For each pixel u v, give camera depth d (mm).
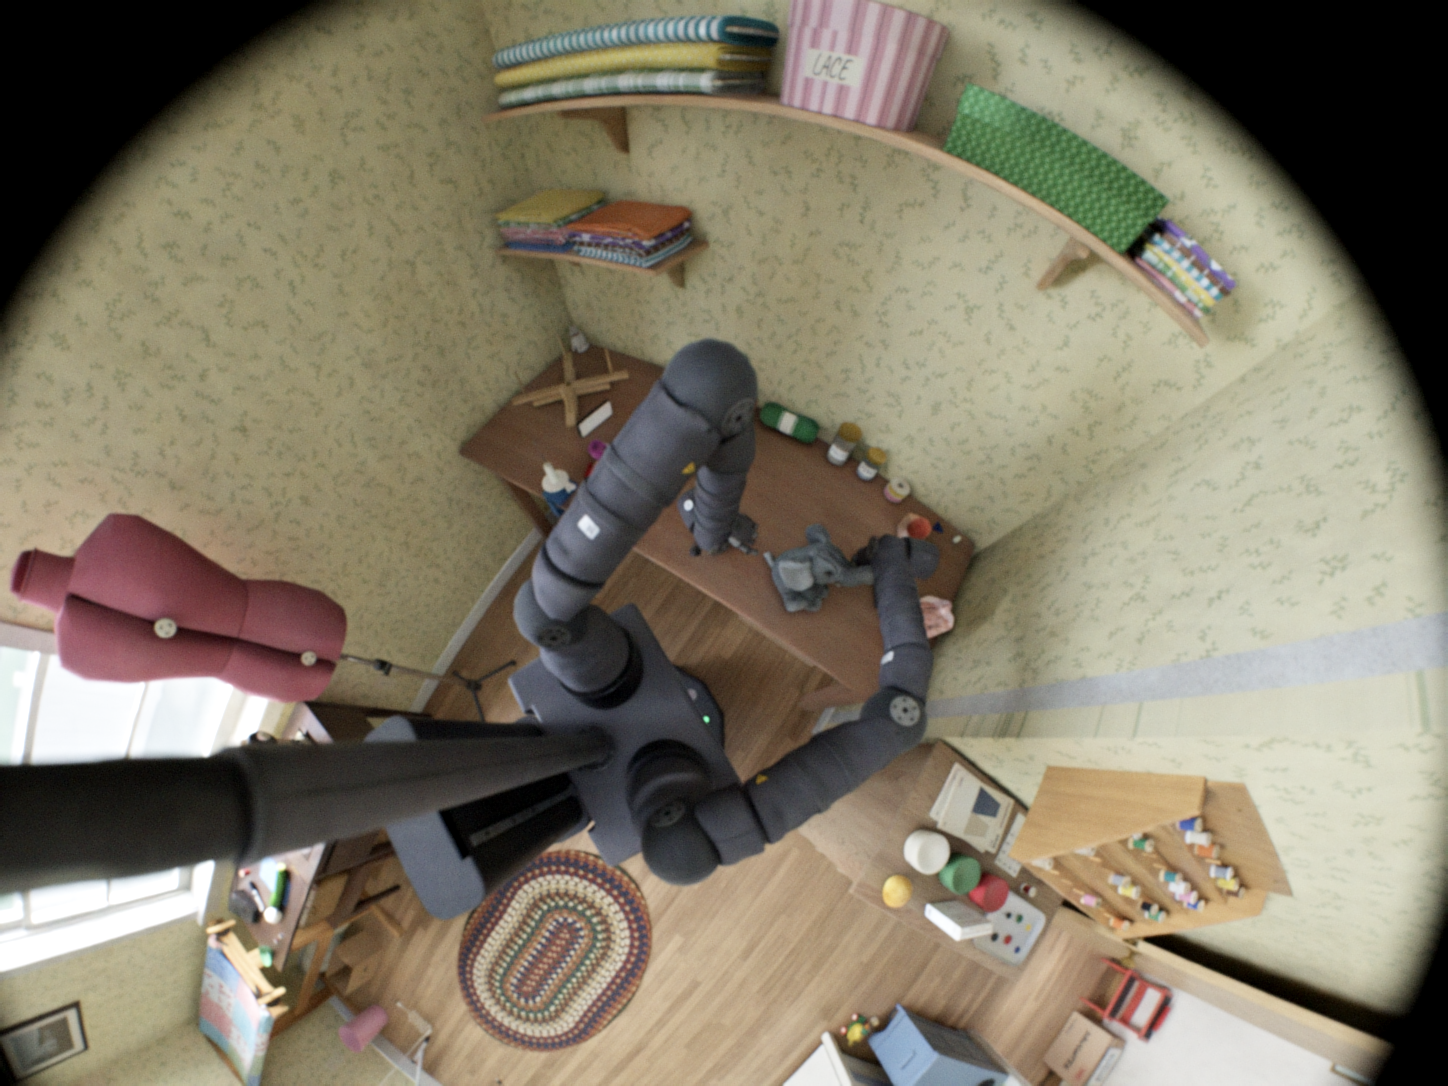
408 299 537
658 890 1518
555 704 629
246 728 769
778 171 353
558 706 629
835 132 247
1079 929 910
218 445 384
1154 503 342
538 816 456
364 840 992
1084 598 459
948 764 689
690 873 380
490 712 1627
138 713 444
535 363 1017
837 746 407
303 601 598
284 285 297
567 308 934
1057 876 437
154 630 280
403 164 270
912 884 655
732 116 270
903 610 480
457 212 444
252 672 506
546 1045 1381
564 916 1490
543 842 434
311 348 438
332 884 986
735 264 594
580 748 470
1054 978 1386
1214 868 250
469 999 1411
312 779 103
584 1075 1362
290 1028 993
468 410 939
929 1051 1072
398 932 1425
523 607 421
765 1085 1353
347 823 118
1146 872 318
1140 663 310
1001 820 656
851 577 687
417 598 1253
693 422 267
